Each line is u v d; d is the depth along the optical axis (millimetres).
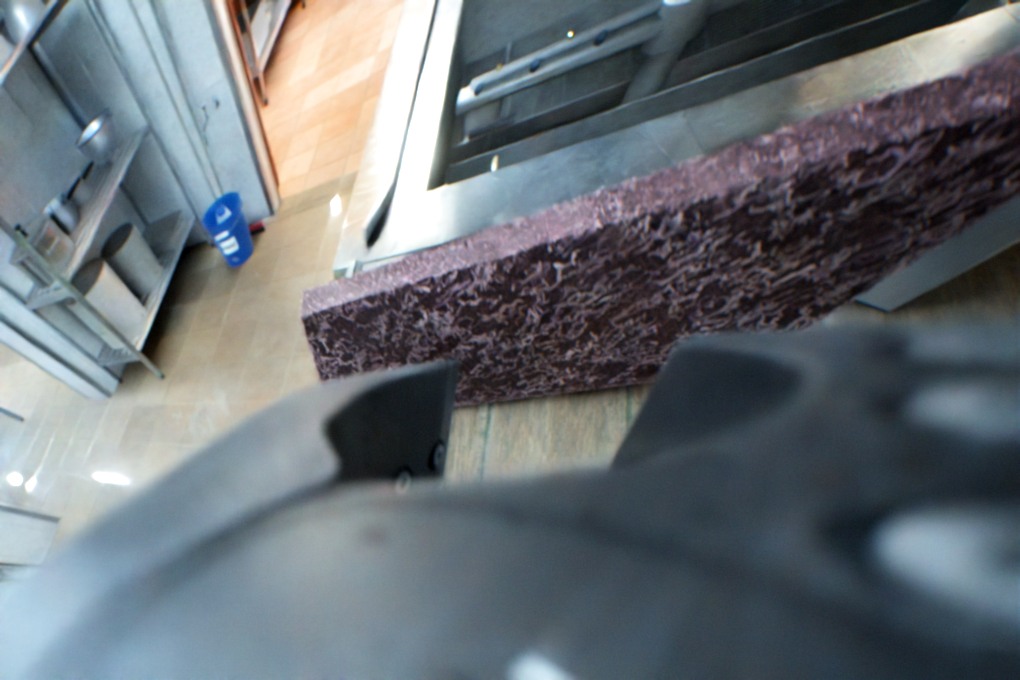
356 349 183
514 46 455
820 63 296
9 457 2541
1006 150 86
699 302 134
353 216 345
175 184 1944
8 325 1557
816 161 92
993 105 80
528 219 126
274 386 1506
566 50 337
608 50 322
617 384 188
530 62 348
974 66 83
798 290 126
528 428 203
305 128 2138
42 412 2536
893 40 278
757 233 109
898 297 147
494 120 438
